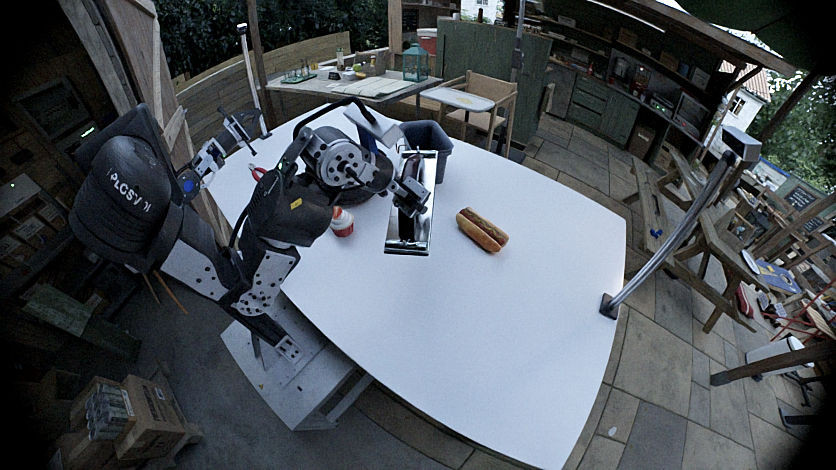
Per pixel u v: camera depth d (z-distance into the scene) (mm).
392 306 520
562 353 432
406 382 411
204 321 1116
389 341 467
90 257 667
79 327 395
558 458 271
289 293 528
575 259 599
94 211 75
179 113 926
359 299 529
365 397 970
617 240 644
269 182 249
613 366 970
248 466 593
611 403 817
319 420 707
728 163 145
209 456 551
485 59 1980
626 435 646
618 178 2240
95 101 532
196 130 1675
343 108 1264
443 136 745
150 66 480
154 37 485
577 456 657
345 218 616
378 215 700
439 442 823
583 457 644
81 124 498
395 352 452
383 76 1696
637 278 391
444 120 2369
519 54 1482
